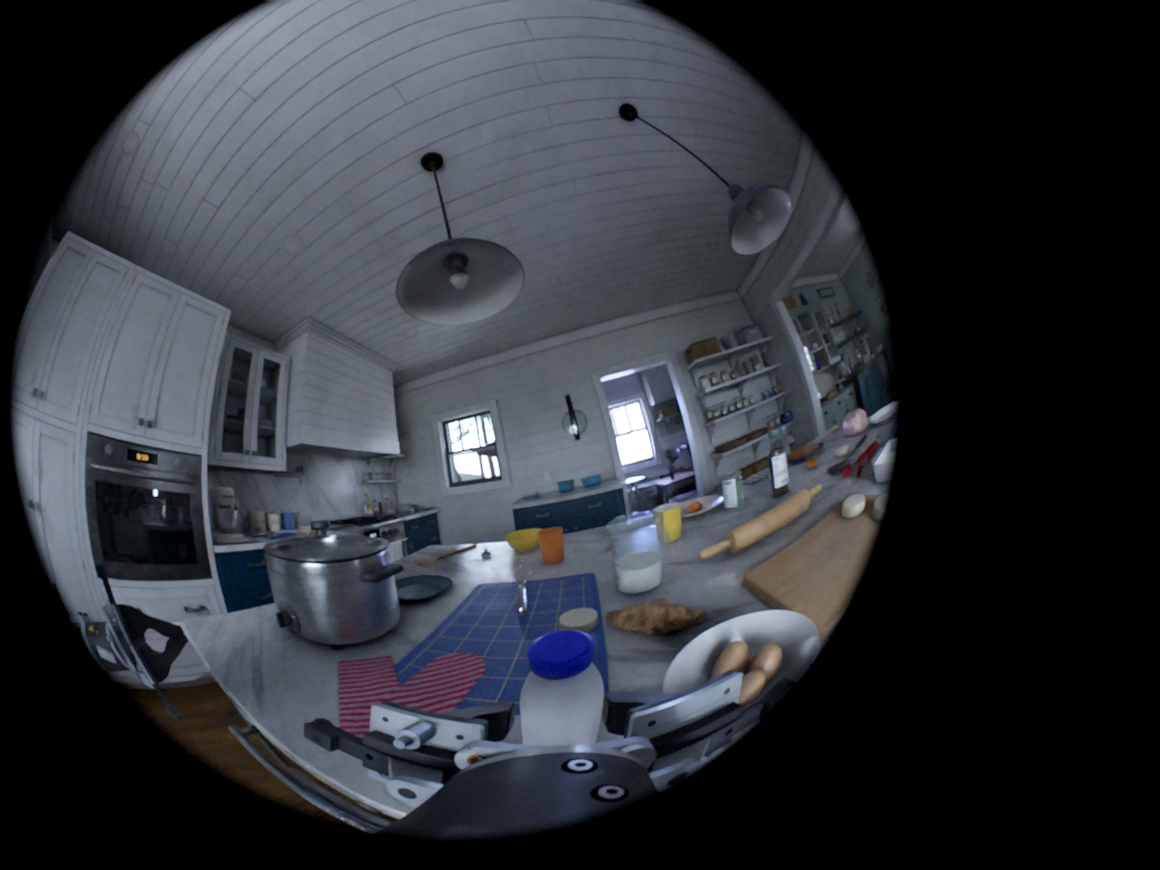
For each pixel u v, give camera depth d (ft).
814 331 3.790
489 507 9.941
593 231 5.204
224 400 4.904
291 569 1.129
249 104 1.338
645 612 0.773
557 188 4.095
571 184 3.966
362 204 4.072
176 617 1.708
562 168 3.612
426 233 5.086
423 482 11.349
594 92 1.878
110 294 1.671
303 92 1.589
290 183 3.145
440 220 4.797
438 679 0.759
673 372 8.060
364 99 2.061
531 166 3.623
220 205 2.863
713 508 1.879
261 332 7.013
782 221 0.911
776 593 0.310
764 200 0.956
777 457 1.194
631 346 8.906
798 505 0.653
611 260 6.187
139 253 2.476
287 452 7.296
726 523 1.388
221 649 0.641
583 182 3.882
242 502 5.412
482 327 9.164
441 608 1.602
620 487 6.631
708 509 1.785
